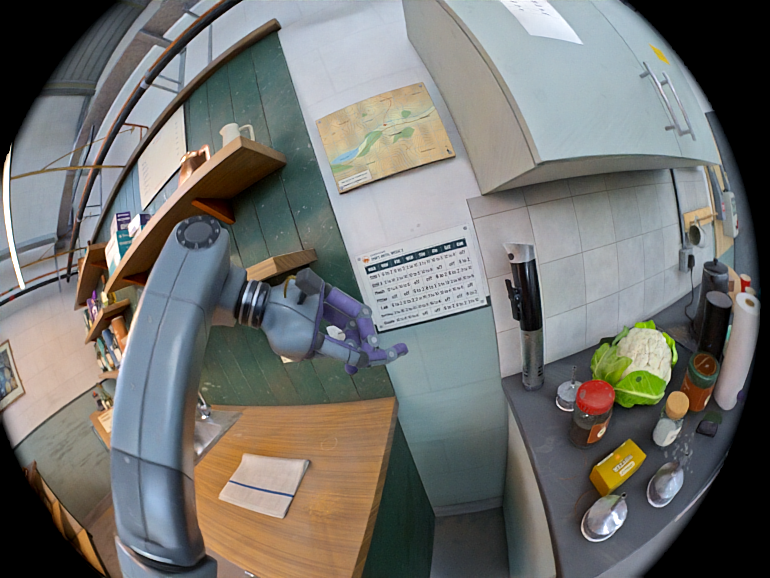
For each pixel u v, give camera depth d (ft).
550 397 1.468
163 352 0.416
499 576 1.309
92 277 3.041
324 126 1.682
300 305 0.890
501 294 1.798
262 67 1.562
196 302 0.522
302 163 1.808
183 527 0.229
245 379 2.649
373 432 1.825
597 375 1.179
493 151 1.072
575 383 1.310
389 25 1.281
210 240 0.614
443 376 2.139
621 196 1.256
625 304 1.497
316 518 1.075
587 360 1.578
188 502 0.303
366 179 1.753
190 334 0.482
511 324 1.842
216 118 1.809
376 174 1.727
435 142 1.564
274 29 1.361
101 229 2.905
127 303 2.970
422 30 0.932
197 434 2.696
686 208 0.860
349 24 1.329
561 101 0.550
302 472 1.504
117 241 1.991
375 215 1.876
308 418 2.263
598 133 0.540
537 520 0.927
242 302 0.833
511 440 1.993
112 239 2.003
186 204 1.613
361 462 1.523
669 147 0.344
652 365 0.695
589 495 0.587
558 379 1.593
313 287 0.781
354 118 1.620
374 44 1.392
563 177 1.313
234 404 2.869
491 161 1.165
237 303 0.836
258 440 2.031
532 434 1.247
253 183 1.934
